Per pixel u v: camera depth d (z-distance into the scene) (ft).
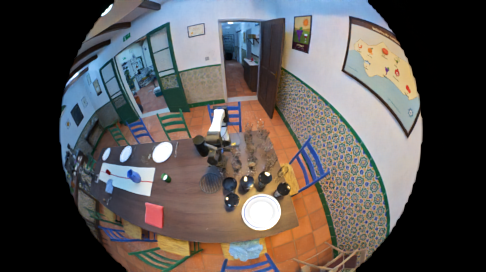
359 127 2.176
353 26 0.960
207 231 1.777
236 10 4.430
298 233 3.000
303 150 3.270
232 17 4.819
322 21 2.062
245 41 13.250
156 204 2.054
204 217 2.026
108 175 2.173
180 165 3.004
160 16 3.334
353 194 2.094
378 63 0.844
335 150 3.331
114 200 1.587
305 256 1.991
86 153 3.460
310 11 2.231
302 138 5.719
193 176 2.785
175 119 8.432
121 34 2.550
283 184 2.109
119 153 3.074
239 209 2.204
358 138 2.202
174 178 2.693
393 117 0.805
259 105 9.412
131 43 3.800
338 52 2.215
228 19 4.876
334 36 2.000
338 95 2.908
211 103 9.586
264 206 2.107
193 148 3.455
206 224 1.904
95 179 1.611
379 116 1.338
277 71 5.646
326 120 3.753
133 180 2.173
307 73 4.362
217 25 5.127
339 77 2.625
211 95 9.034
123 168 2.617
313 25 2.633
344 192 2.567
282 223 1.878
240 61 21.535
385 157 1.084
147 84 17.834
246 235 1.740
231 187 2.118
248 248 1.900
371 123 1.674
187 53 6.174
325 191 3.699
